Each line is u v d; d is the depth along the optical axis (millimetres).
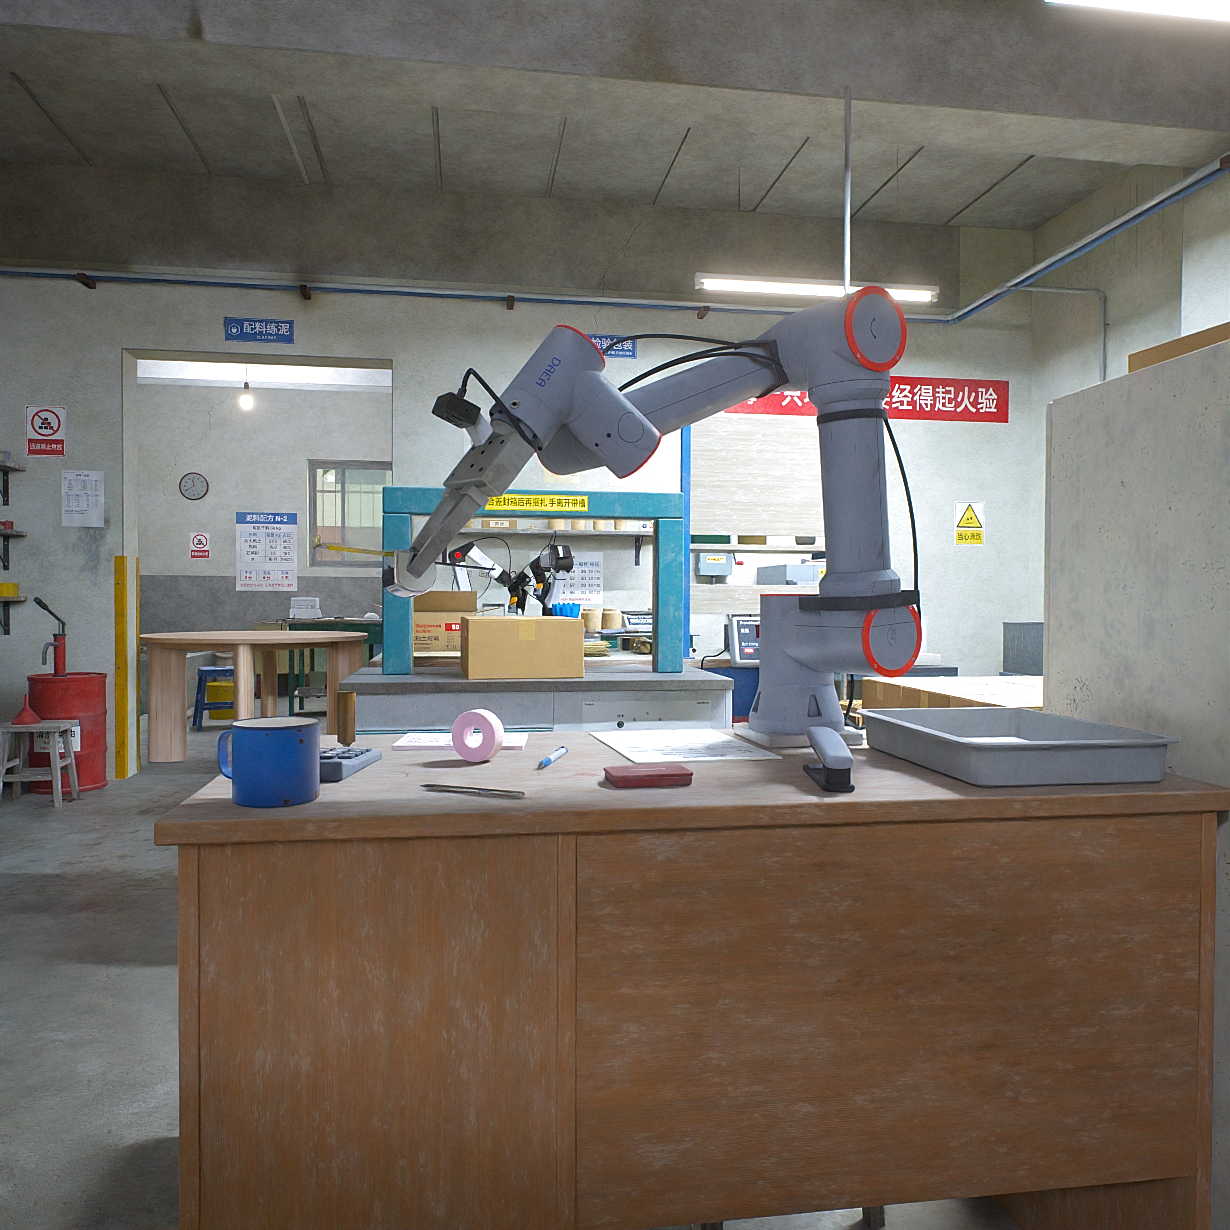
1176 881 1137
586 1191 1035
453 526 1096
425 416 5408
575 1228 1035
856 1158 1082
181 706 5772
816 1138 1074
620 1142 1040
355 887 993
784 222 5705
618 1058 1038
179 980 966
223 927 974
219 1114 976
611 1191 1040
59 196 5098
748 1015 1060
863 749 1429
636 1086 1042
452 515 1094
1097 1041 1125
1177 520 1262
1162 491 1289
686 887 1046
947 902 1093
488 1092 1017
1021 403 5957
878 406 1356
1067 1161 1122
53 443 5113
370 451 10065
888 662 1352
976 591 5933
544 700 2621
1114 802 1110
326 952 989
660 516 2880
